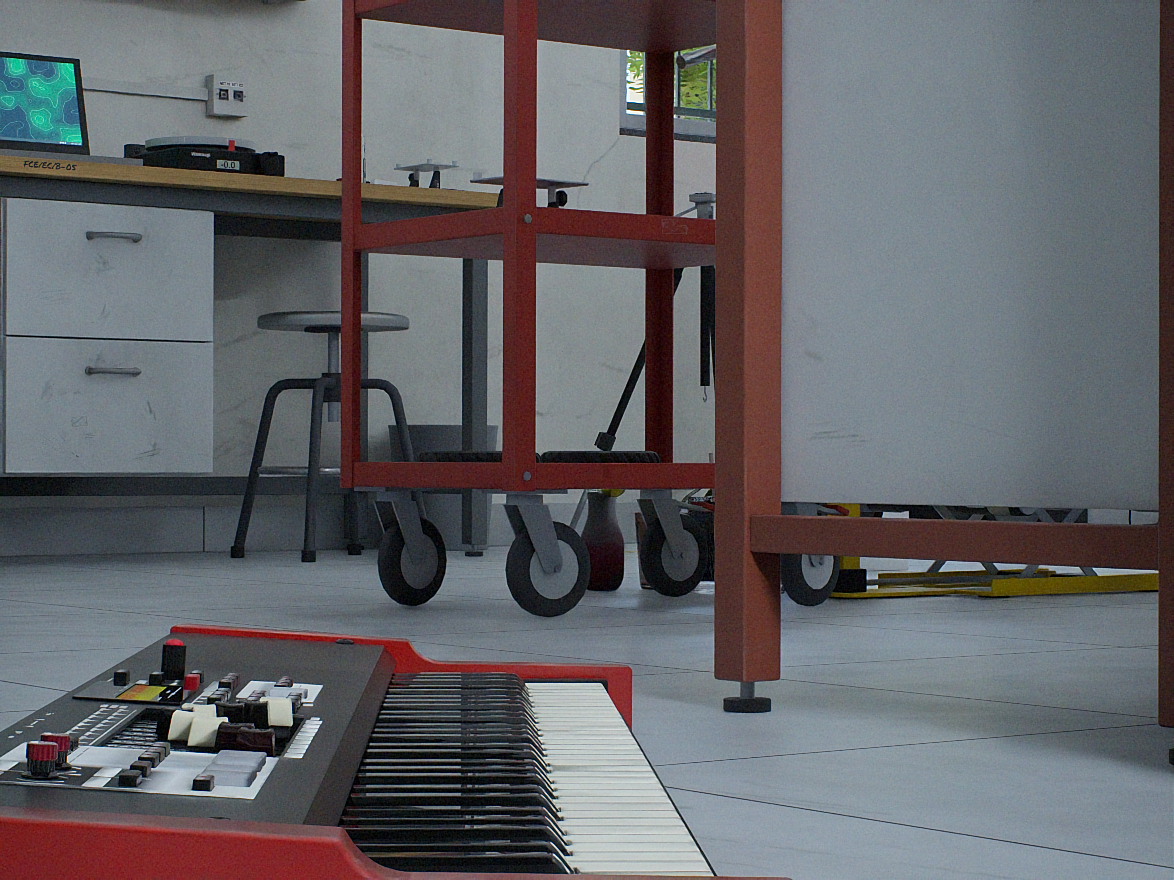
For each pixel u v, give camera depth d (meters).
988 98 2.000
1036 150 1.960
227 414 5.909
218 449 5.895
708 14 3.683
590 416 6.509
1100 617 3.506
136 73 5.779
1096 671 2.605
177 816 0.899
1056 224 1.944
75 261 5.058
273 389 5.495
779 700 2.278
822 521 2.089
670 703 2.246
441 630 3.194
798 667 2.641
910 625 3.321
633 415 6.589
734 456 2.167
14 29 5.610
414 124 6.207
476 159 6.311
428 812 1.038
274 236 5.879
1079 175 1.926
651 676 2.525
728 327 2.174
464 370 5.641
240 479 5.825
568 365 6.470
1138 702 2.272
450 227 3.501
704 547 4.018
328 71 6.069
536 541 3.437
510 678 1.670
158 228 5.163
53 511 5.645
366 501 6.012
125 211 5.121
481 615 3.503
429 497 5.962
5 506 5.593
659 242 3.538
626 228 3.485
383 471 3.627
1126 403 1.889
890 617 3.489
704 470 3.562
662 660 2.727
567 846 1.009
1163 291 1.809
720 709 2.194
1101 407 1.908
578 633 3.147
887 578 4.194
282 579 4.530
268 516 5.956
